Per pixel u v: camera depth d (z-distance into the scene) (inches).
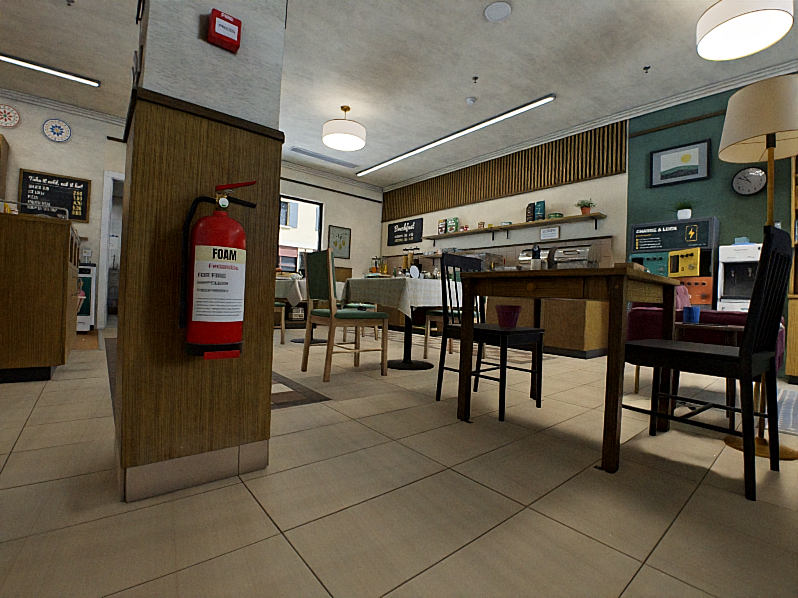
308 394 86.10
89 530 33.75
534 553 33.91
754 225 133.23
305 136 211.83
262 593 27.95
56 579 27.50
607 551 34.29
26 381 83.19
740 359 45.16
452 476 48.93
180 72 41.32
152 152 39.52
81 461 47.21
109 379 90.12
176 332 41.57
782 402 91.29
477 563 32.40
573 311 159.35
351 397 85.20
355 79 153.14
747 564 32.22
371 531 36.50
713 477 49.86
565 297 57.85
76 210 183.25
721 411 83.13
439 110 176.36
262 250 47.75
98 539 32.62
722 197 140.87
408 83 154.66
